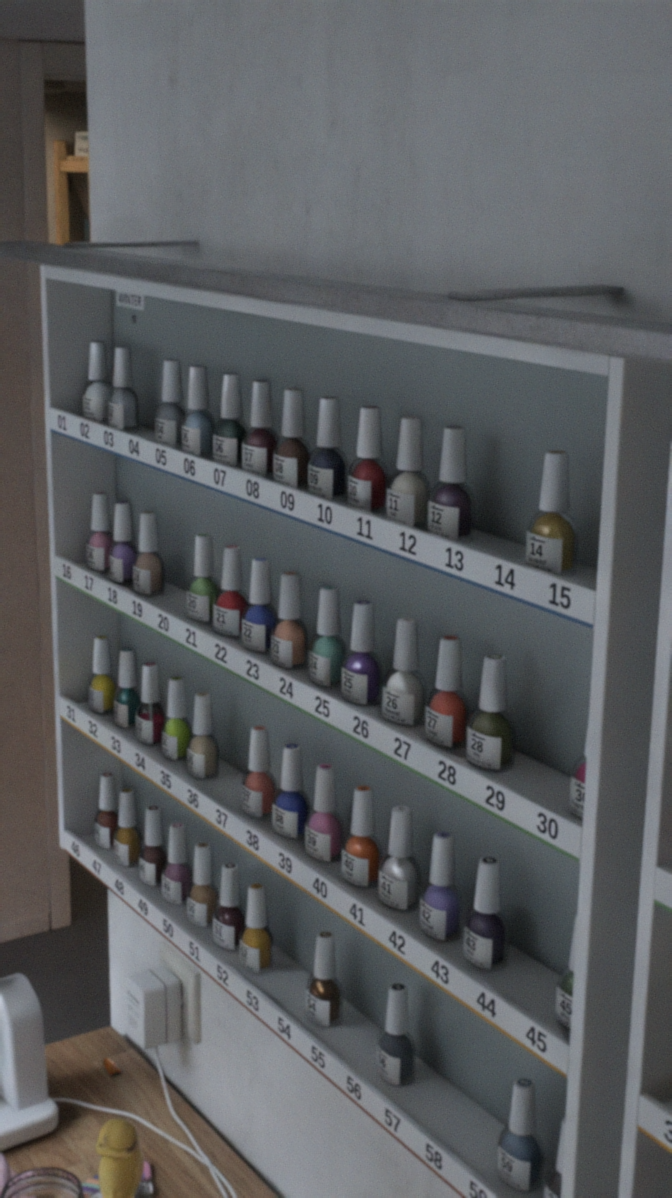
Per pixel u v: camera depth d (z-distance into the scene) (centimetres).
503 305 90.9
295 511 121.6
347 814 134.8
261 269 136.1
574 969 100.6
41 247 140.0
